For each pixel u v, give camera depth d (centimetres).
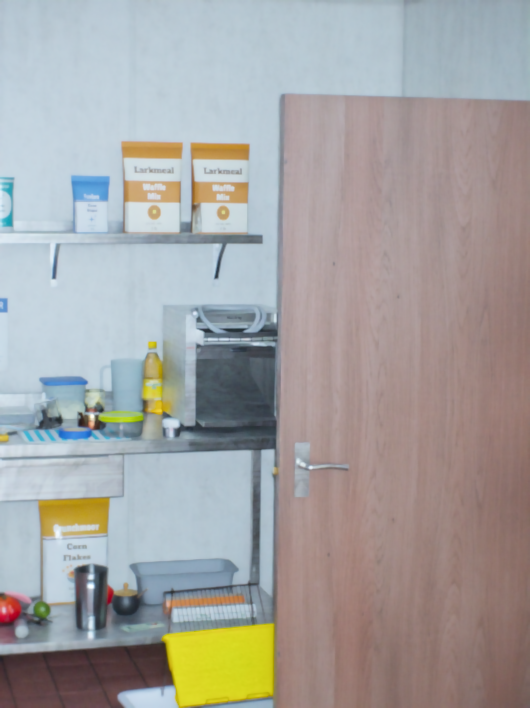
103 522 577.2
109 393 586.1
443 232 418.9
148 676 553.6
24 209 572.7
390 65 603.1
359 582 424.0
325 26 594.6
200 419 539.5
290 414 413.4
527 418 431.6
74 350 583.4
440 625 431.7
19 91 567.5
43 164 572.7
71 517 573.9
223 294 596.0
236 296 597.4
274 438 535.2
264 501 609.7
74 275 580.2
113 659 573.1
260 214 596.2
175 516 600.9
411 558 427.2
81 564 574.6
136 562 598.9
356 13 597.2
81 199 560.5
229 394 562.9
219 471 603.5
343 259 412.4
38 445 514.1
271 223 597.7
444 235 419.1
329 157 408.3
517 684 440.0
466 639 434.3
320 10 593.4
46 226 575.1
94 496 521.6
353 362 416.4
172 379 561.1
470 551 431.6
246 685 468.5
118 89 576.7
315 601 421.3
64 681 546.8
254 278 598.4
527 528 435.4
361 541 422.8
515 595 436.7
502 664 438.1
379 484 422.3
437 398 423.9
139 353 590.0
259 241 570.5
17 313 576.3
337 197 410.1
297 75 593.9
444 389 424.1
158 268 588.2
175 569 591.4
